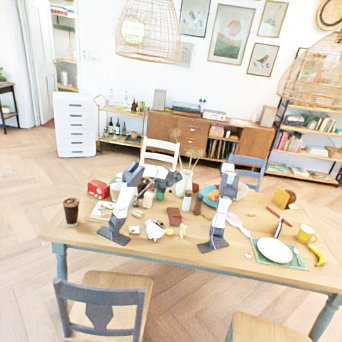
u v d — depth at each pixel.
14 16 4.030
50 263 2.208
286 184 4.149
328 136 4.300
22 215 2.683
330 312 1.575
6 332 1.728
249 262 1.483
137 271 2.245
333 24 3.603
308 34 3.700
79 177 3.474
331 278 1.476
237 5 3.618
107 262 2.287
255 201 2.086
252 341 1.404
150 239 1.533
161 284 2.163
